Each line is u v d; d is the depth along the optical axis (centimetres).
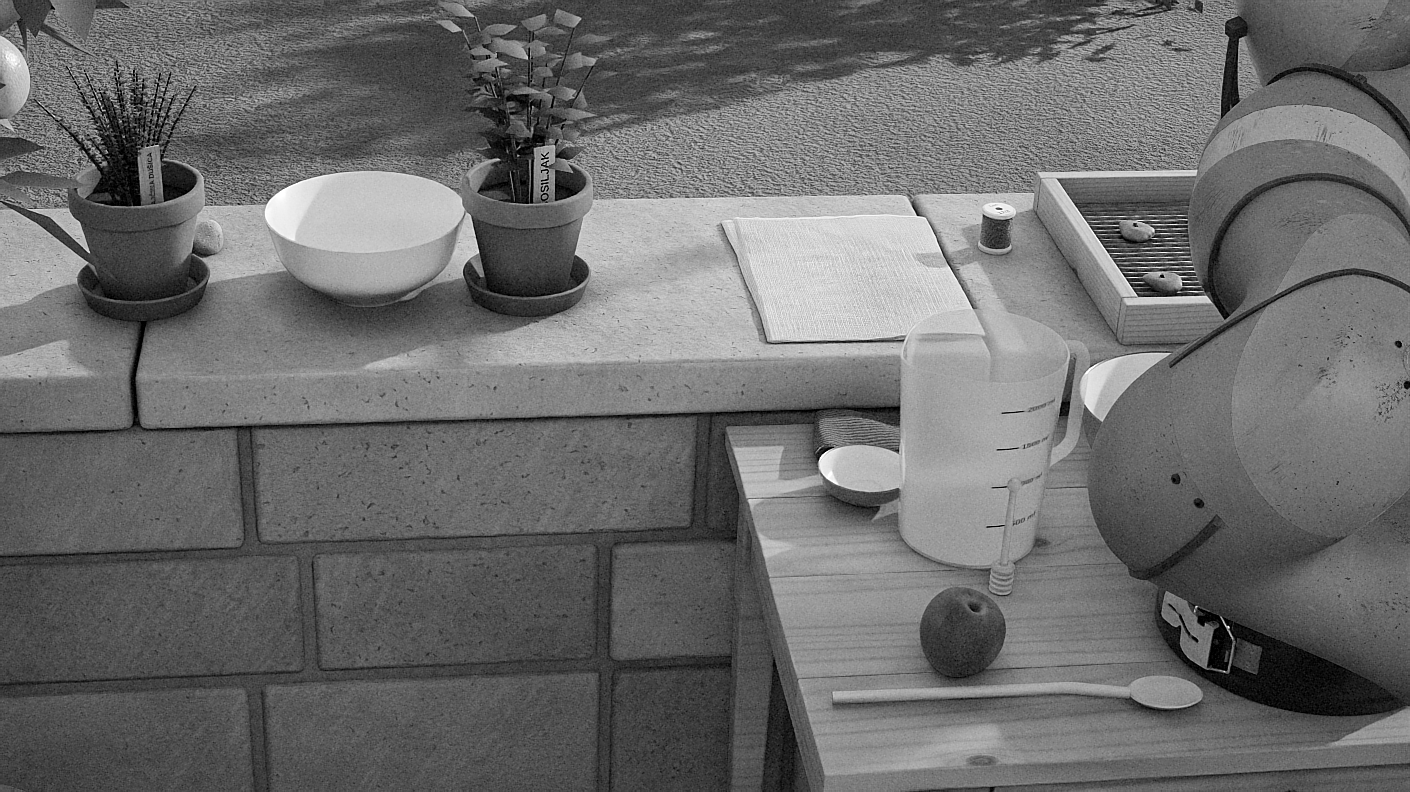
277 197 221.7
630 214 242.1
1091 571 193.0
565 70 213.0
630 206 244.0
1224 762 171.3
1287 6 143.1
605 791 239.5
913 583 190.2
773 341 215.9
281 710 227.9
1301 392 115.0
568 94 208.1
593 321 218.7
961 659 175.2
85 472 211.2
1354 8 141.9
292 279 224.3
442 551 221.9
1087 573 192.7
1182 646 179.6
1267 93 135.1
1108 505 124.9
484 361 210.2
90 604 218.8
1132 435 123.0
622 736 235.1
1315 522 117.8
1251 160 131.2
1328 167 128.8
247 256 228.6
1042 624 185.5
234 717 227.7
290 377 207.1
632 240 236.0
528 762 235.4
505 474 218.1
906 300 223.7
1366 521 118.4
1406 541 125.9
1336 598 125.3
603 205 243.9
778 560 192.6
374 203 228.5
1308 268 120.5
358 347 211.7
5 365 205.6
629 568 224.8
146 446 210.7
